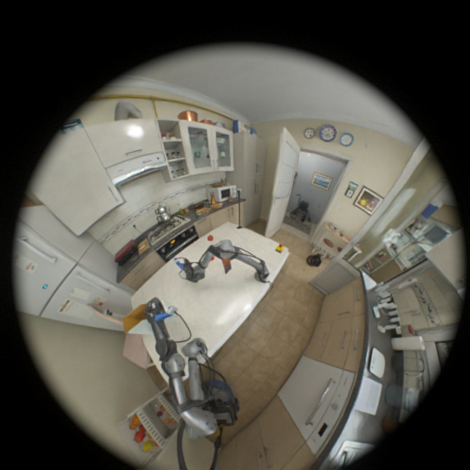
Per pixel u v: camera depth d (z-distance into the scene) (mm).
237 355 881
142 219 821
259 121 585
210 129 434
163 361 158
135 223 750
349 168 476
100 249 413
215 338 480
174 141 363
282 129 366
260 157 1130
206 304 614
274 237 2205
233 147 856
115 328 475
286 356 822
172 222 1016
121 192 414
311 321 1063
